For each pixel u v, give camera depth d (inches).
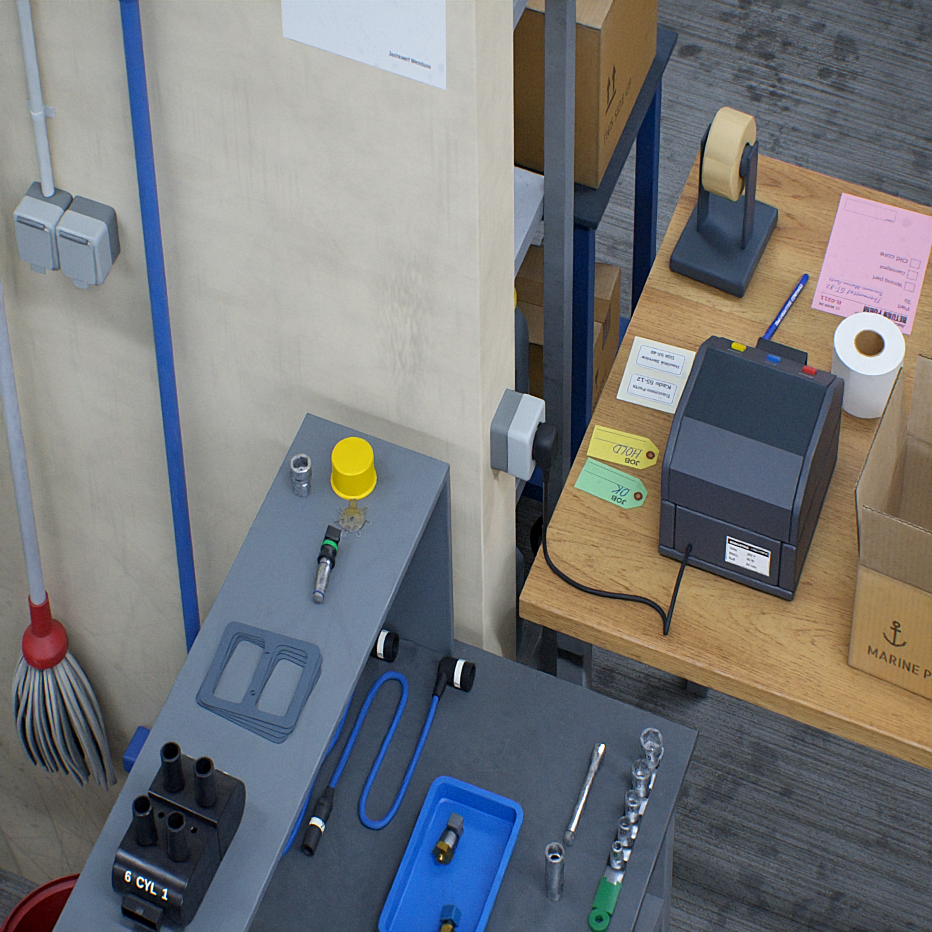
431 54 108.85
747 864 160.71
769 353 128.68
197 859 103.38
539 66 151.54
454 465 122.71
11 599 144.48
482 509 123.70
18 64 119.84
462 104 109.74
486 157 112.45
